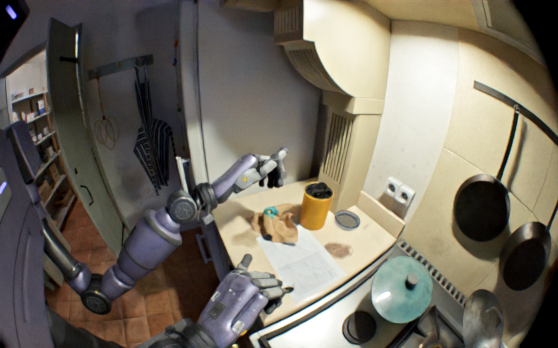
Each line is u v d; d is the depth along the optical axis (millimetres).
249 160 566
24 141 224
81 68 788
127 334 865
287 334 435
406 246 605
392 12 375
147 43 974
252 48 648
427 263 513
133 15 799
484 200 288
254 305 331
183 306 1190
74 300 915
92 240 1582
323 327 446
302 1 332
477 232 317
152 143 1296
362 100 564
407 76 498
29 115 977
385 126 660
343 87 509
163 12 893
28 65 800
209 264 1564
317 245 687
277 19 444
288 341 415
